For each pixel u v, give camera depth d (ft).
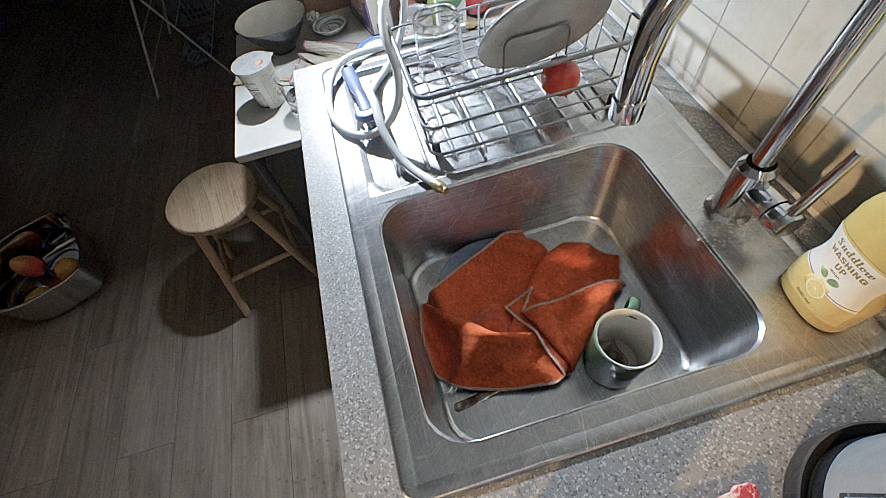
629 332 1.818
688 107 2.011
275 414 4.440
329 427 4.305
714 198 1.626
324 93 2.401
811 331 1.379
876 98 1.307
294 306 5.129
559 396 1.835
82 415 4.677
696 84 2.014
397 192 1.916
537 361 1.854
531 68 1.656
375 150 2.115
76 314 5.432
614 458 1.252
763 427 1.252
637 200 1.957
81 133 7.589
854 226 1.159
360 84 2.273
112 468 4.328
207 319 5.169
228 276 4.627
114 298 5.502
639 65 0.913
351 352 1.529
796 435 1.232
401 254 2.074
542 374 1.822
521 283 2.120
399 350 1.504
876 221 1.095
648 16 0.845
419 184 1.927
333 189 1.983
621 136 1.948
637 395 1.333
